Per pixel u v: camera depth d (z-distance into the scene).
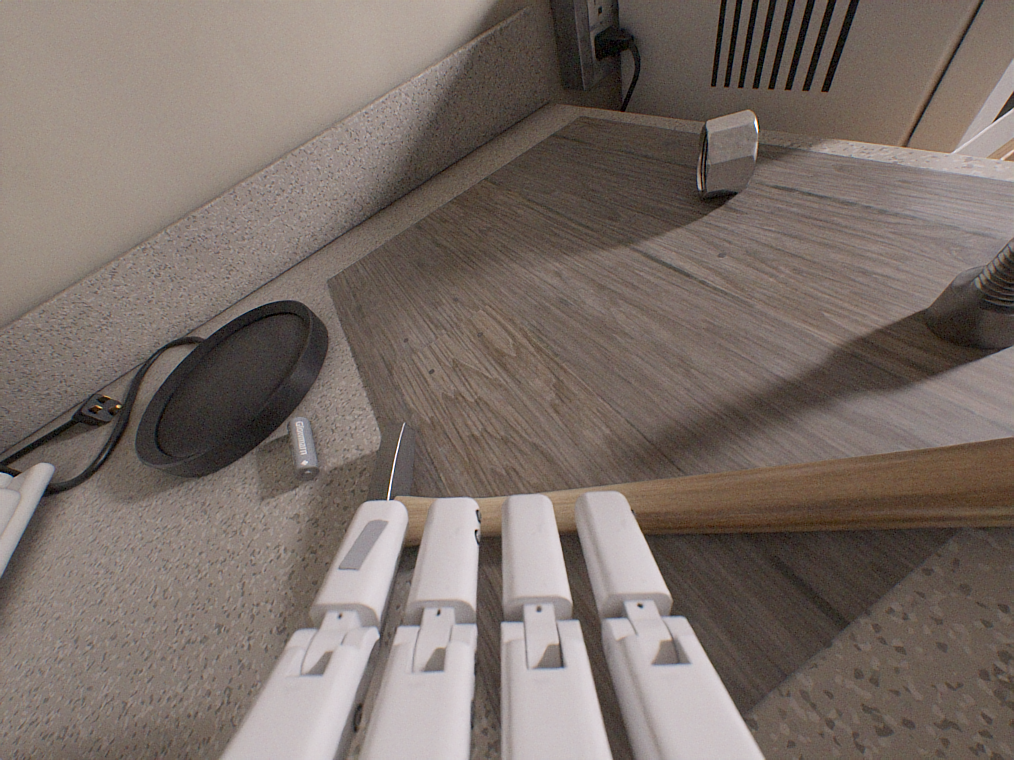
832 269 0.191
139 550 0.249
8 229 0.335
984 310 0.136
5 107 0.295
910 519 0.113
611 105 0.554
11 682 0.219
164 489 0.279
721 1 0.331
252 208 0.399
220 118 0.359
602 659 0.130
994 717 0.097
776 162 0.257
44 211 0.340
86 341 0.399
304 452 0.231
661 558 0.142
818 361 0.166
